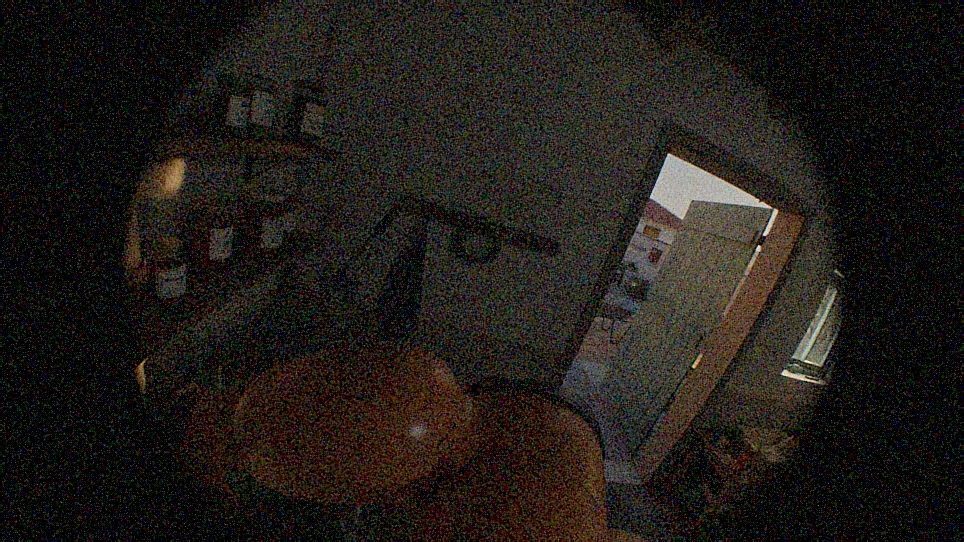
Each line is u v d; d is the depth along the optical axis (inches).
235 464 12.97
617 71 47.38
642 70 47.45
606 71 47.32
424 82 46.44
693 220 100.07
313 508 24.62
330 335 52.06
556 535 5.14
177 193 25.61
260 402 7.43
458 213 52.91
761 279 66.26
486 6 43.21
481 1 42.91
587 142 50.96
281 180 44.73
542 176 52.38
